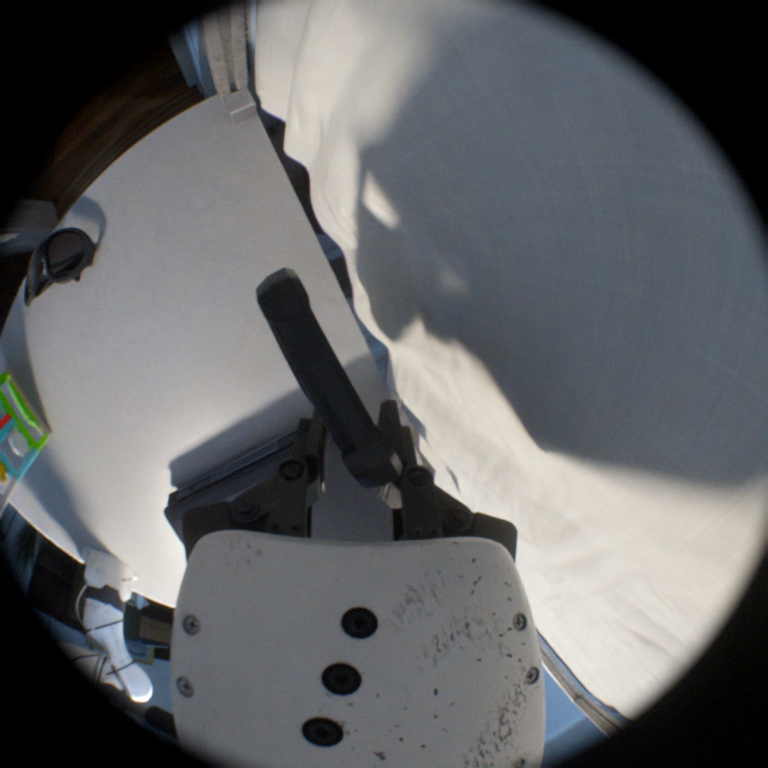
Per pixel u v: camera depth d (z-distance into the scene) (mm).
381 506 296
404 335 179
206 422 270
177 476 280
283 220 207
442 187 66
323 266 248
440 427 233
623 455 50
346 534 288
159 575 350
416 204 86
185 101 269
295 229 217
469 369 119
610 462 55
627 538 54
